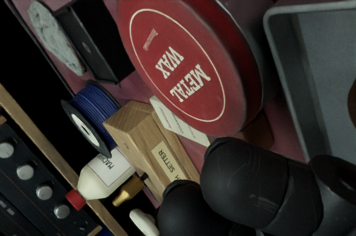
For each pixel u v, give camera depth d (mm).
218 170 76
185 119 205
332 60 138
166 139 333
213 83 153
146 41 175
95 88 430
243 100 145
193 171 359
